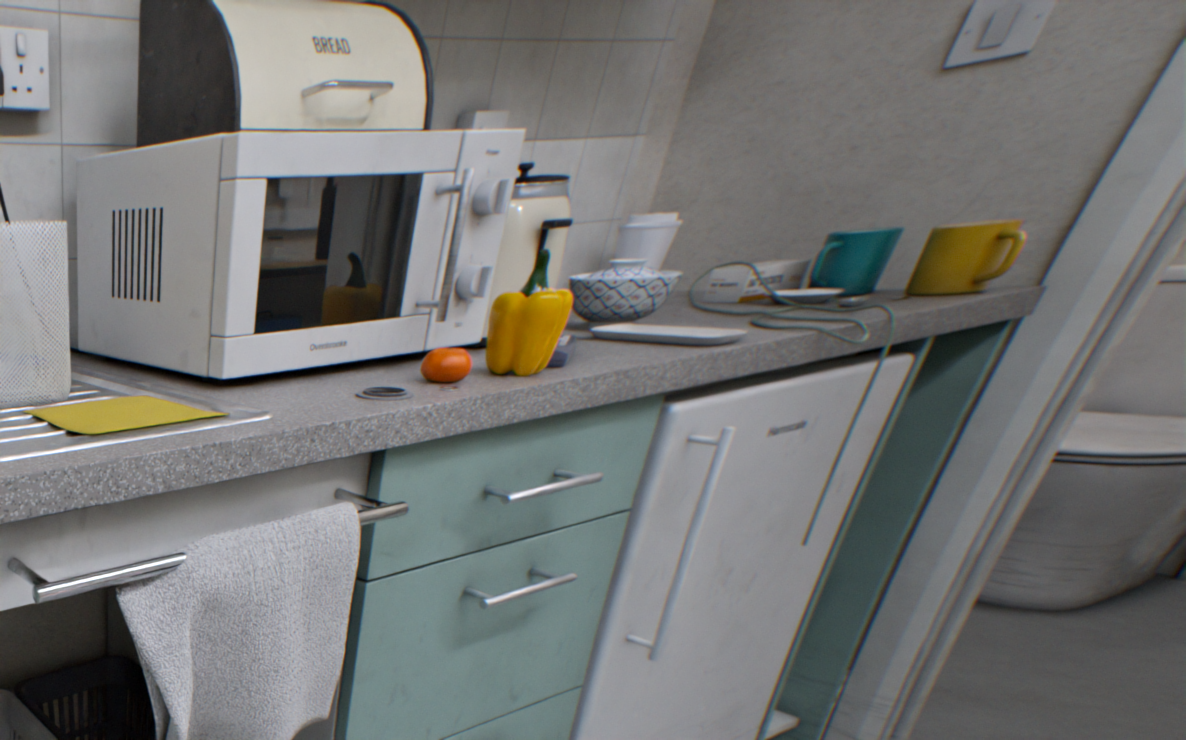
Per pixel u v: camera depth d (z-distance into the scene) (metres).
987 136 1.545
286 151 0.946
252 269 0.977
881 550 1.634
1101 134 1.464
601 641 1.289
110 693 1.547
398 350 1.135
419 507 0.988
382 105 1.110
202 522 0.862
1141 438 2.281
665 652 1.370
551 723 1.309
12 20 1.155
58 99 1.218
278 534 0.796
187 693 0.751
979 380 1.507
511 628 1.168
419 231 1.080
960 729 1.969
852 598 1.680
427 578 1.042
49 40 1.186
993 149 1.542
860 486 1.469
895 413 1.426
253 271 0.979
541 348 1.008
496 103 1.612
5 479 0.689
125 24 1.230
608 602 1.268
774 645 1.538
